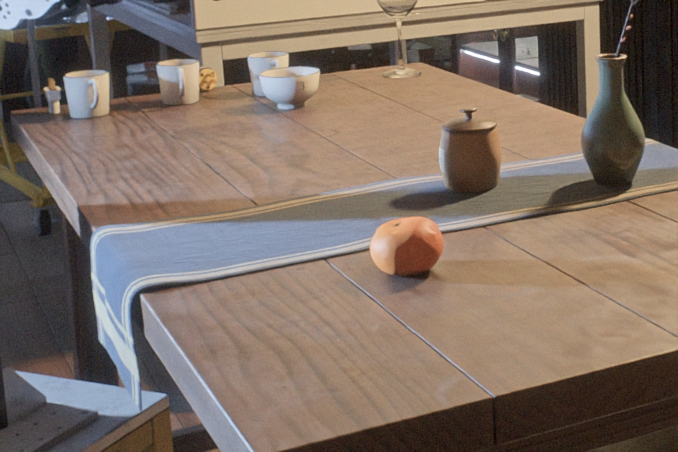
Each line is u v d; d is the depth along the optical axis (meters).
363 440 0.918
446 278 1.228
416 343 1.071
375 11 2.714
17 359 3.014
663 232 1.347
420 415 0.938
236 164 1.695
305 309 1.158
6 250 3.845
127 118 2.009
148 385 2.842
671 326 1.090
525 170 1.612
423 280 1.224
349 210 1.463
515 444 1.084
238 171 1.658
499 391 0.973
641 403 1.030
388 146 1.768
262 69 2.137
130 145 1.824
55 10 1.609
